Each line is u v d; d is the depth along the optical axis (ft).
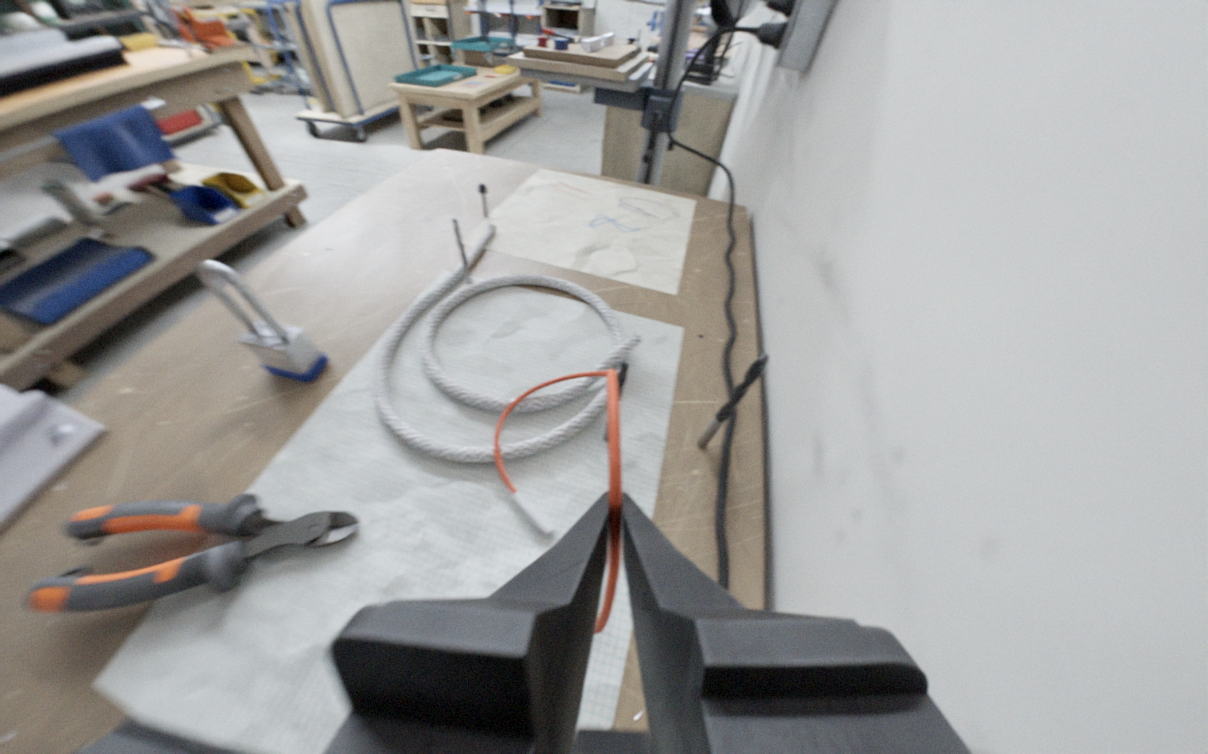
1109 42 0.304
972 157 0.488
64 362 3.832
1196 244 0.224
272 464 0.811
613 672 0.622
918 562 0.429
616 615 0.683
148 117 3.804
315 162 8.696
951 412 0.442
